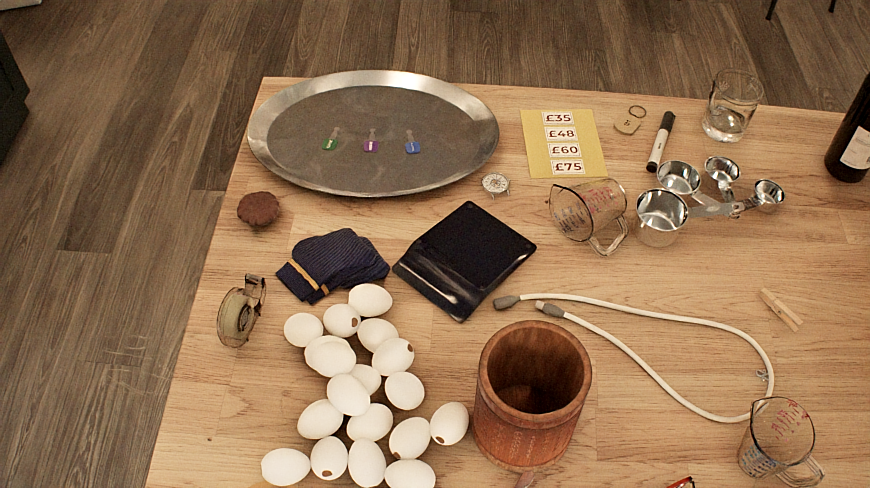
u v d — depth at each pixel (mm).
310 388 915
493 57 2624
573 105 1227
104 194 2222
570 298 994
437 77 2553
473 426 867
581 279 1019
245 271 1018
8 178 2261
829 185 1134
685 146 1176
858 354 949
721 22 2802
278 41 2670
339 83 1238
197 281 2034
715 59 2658
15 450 1710
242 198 1097
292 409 897
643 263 1036
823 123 1222
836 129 1214
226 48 2648
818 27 2820
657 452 869
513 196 1106
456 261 1005
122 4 2834
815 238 1068
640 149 1170
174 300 1995
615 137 1184
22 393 1807
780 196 1095
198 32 2709
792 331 971
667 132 1174
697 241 1061
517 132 1186
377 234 1060
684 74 2598
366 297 947
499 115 1209
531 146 1166
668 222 1080
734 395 914
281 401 903
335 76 1236
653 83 2562
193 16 2771
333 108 1208
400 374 873
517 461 825
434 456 865
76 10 2819
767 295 990
